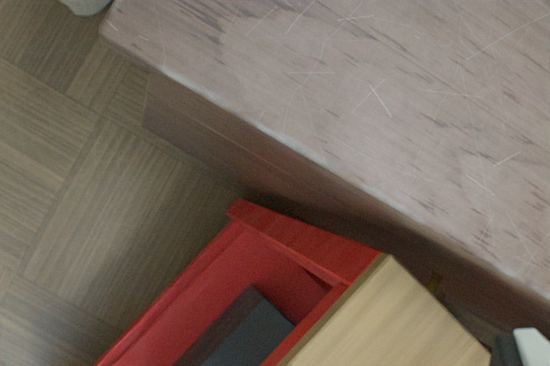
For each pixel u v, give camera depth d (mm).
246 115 225
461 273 490
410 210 237
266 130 227
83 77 977
